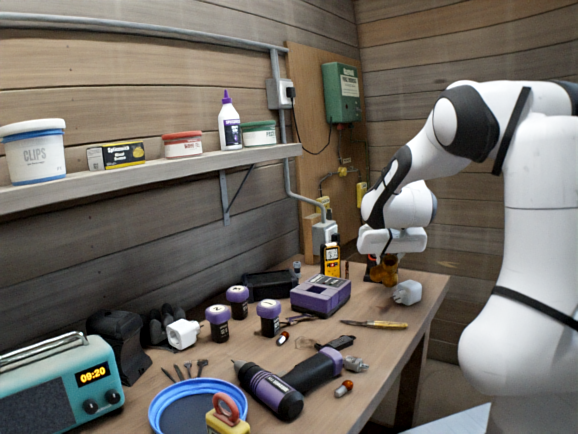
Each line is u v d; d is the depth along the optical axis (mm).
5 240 748
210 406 674
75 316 876
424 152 632
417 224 805
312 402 652
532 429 401
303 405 615
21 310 779
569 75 1275
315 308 977
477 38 1468
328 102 1576
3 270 747
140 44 944
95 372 632
